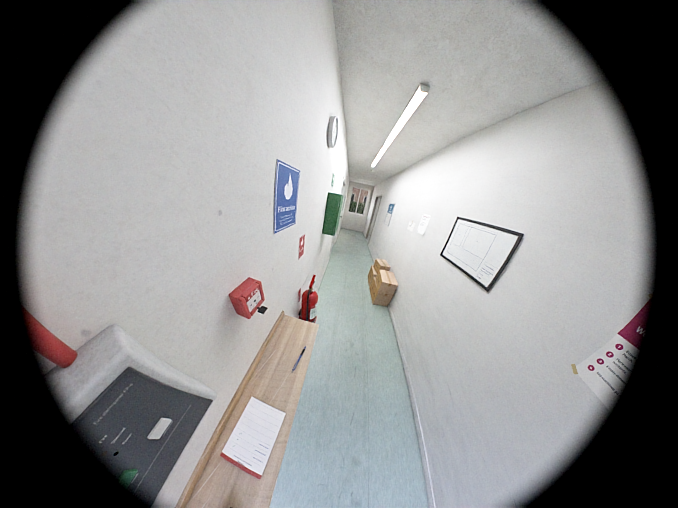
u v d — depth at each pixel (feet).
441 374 2.068
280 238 1.640
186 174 0.386
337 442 1.502
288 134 1.106
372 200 19.264
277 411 0.830
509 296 1.289
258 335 1.374
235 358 0.911
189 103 0.243
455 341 2.153
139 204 0.223
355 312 6.046
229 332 0.857
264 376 1.167
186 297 0.488
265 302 1.501
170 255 0.392
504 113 1.022
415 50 0.827
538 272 0.866
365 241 17.804
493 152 1.668
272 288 1.656
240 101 0.467
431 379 2.261
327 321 5.311
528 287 0.987
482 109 1.297
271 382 1.125
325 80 1.306
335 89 1.843
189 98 0.230
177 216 0.401
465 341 1.895
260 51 0.339
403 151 5.250
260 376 1.151
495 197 1.790
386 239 9.710
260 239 1.199
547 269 0.732
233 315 0.914
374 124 3.698
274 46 0.379
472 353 1.607
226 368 0.770
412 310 4.431
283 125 0.967
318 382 2.959
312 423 1.877
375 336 4.844
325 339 4.473
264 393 0.981
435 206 4.229
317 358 3.708
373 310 6.310
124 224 0.181
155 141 0.202
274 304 1.790
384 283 6.106
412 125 3.086
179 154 0.317
